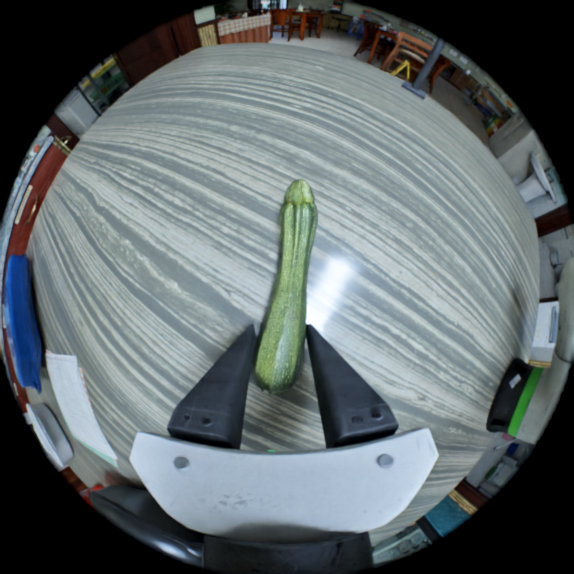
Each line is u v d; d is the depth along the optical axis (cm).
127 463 15.1
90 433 14.8
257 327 17.9
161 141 19.7
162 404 16.8
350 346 18.0
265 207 19.0
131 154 19.5
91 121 84.4
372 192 19.5
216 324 17.8
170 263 18.2
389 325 18.2
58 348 16.3
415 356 18.0
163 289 18.0
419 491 15.7
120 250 18.2
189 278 18.1
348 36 147.1
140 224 18.5
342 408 7.6
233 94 20.9
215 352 17.6
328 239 18.8
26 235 19.3
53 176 22.7
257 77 21.6
